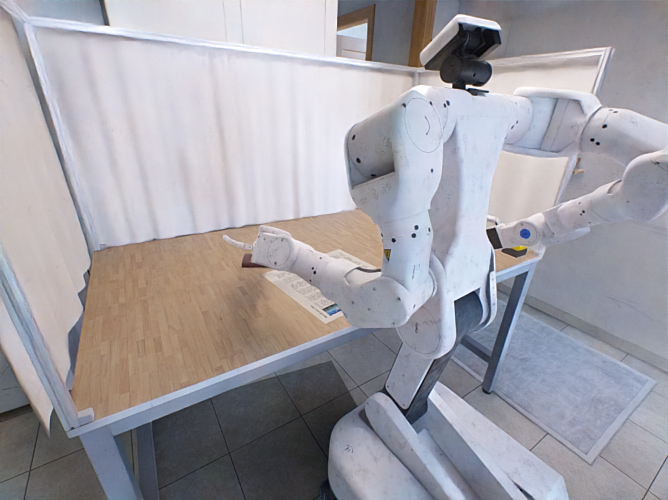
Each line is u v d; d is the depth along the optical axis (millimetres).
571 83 1128
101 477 623
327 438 1381
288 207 1580
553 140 690
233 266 1119
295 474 1241
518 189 1362
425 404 1002
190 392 647
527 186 1316
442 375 1735
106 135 1104
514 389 1658
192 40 1110
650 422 1513
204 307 888
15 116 721
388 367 1775
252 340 771
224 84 1235
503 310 2324
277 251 706
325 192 1671
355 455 937
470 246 690
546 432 1444
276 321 842
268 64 1298
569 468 1301
